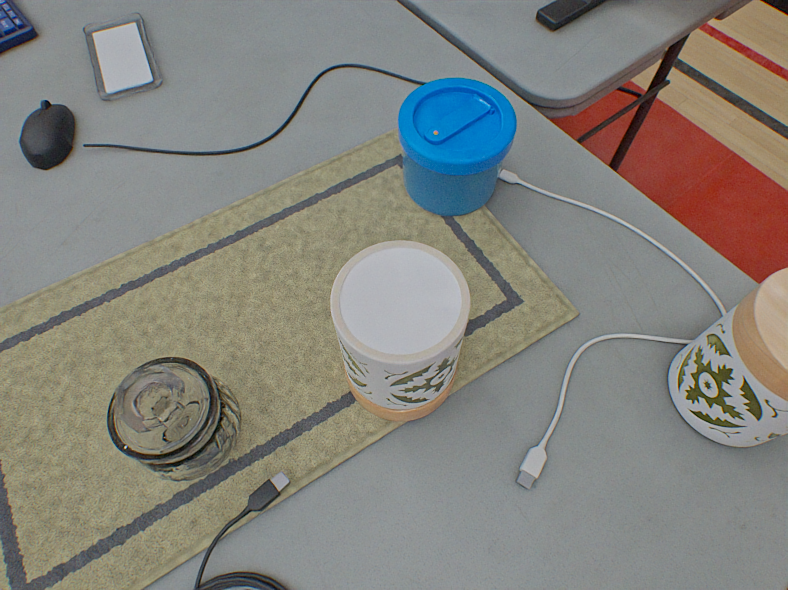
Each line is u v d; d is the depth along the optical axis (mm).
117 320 532
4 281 560
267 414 485
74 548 434
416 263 397
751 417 412
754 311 375
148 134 657
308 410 486
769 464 462
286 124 659
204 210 601
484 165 503
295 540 439
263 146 646
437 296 383
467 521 444
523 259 560
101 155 642
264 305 538
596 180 614
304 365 507
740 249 1435
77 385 500
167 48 734
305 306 537
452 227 580
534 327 522
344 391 494
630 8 763
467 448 472
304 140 649
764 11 1913
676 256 564
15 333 526
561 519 444
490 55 719
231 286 549
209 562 432
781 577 422
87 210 603
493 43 730
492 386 499
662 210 593
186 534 438
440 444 474
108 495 453
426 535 439
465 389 498
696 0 769
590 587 420
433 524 443
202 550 436
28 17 770
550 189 609
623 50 720
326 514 448
